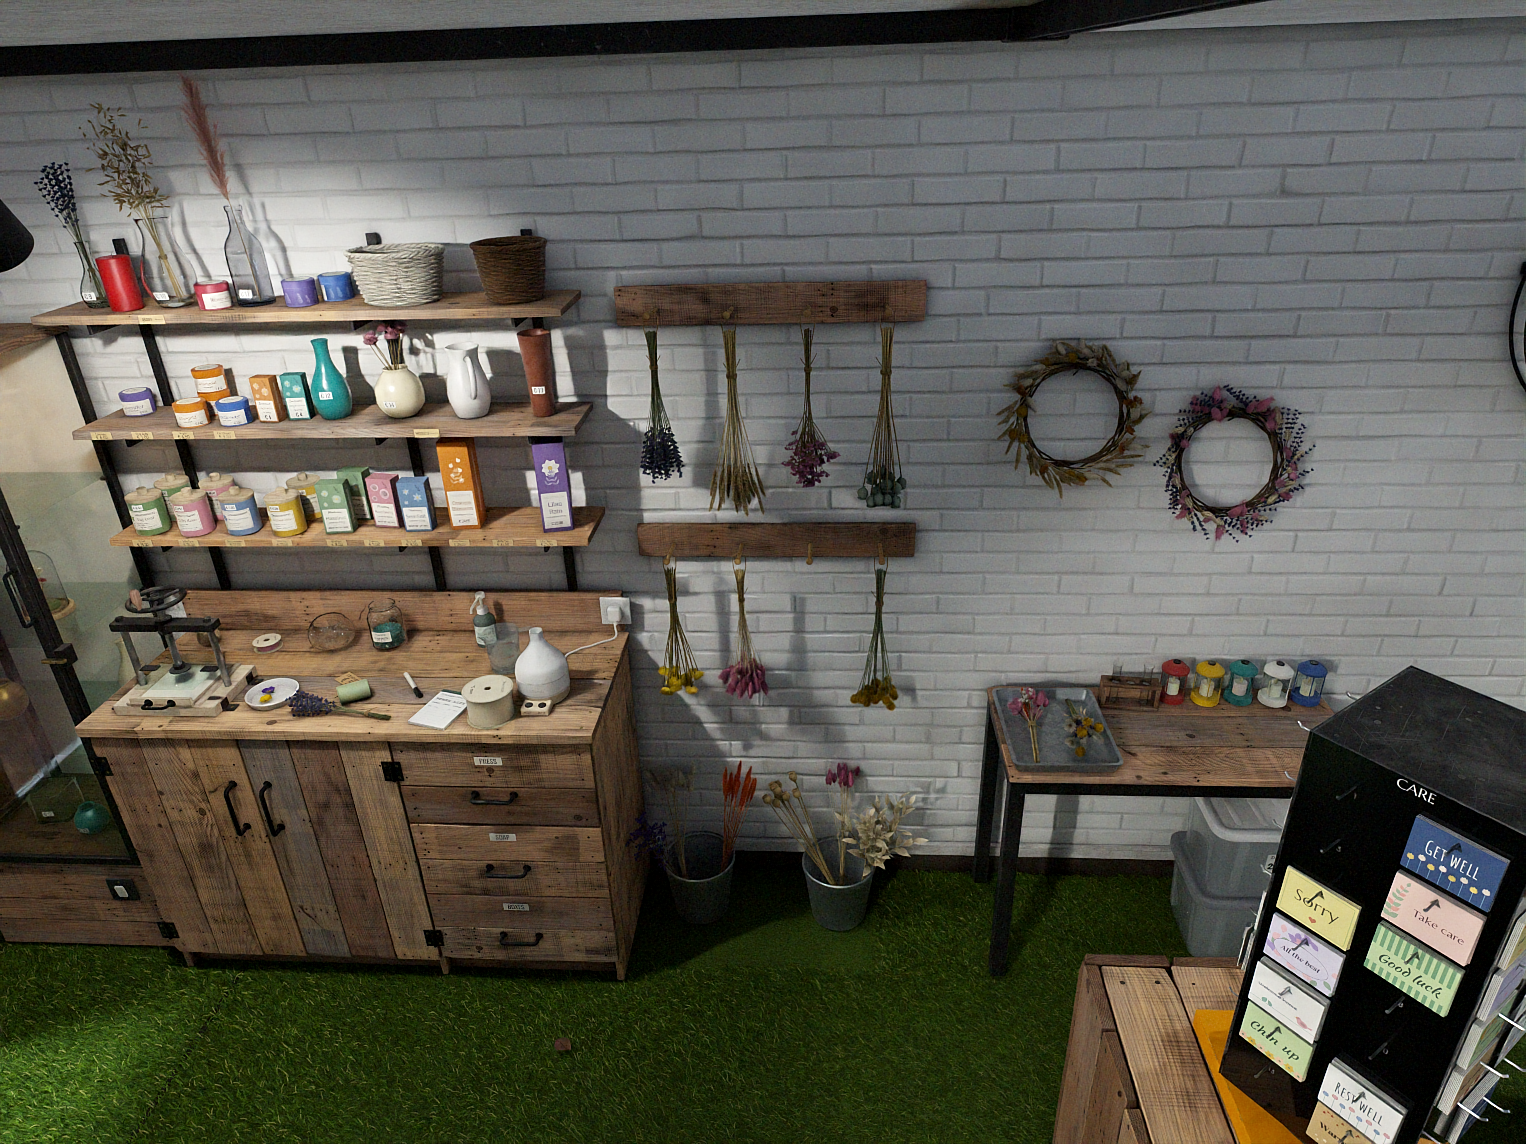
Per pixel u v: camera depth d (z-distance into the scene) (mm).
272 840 2611
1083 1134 1423
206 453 2667
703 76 2173
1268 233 2246
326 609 2833
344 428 2366
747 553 2665
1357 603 2646
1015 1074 2512
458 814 2528
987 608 2724
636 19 1148
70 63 1254
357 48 1225
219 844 2630
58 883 2859
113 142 2141
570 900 2639
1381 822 934
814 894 2891
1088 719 2444
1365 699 1015
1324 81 2101
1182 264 2287
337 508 2495
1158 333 2360
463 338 2476
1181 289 2311
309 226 2377
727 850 3016
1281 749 2508
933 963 2832
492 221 2344
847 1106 2440
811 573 2714
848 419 2509
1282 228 2239
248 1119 2453
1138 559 2629
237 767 2505
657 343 2449
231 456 2665
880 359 2431
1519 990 980
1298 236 2242
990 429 2494
